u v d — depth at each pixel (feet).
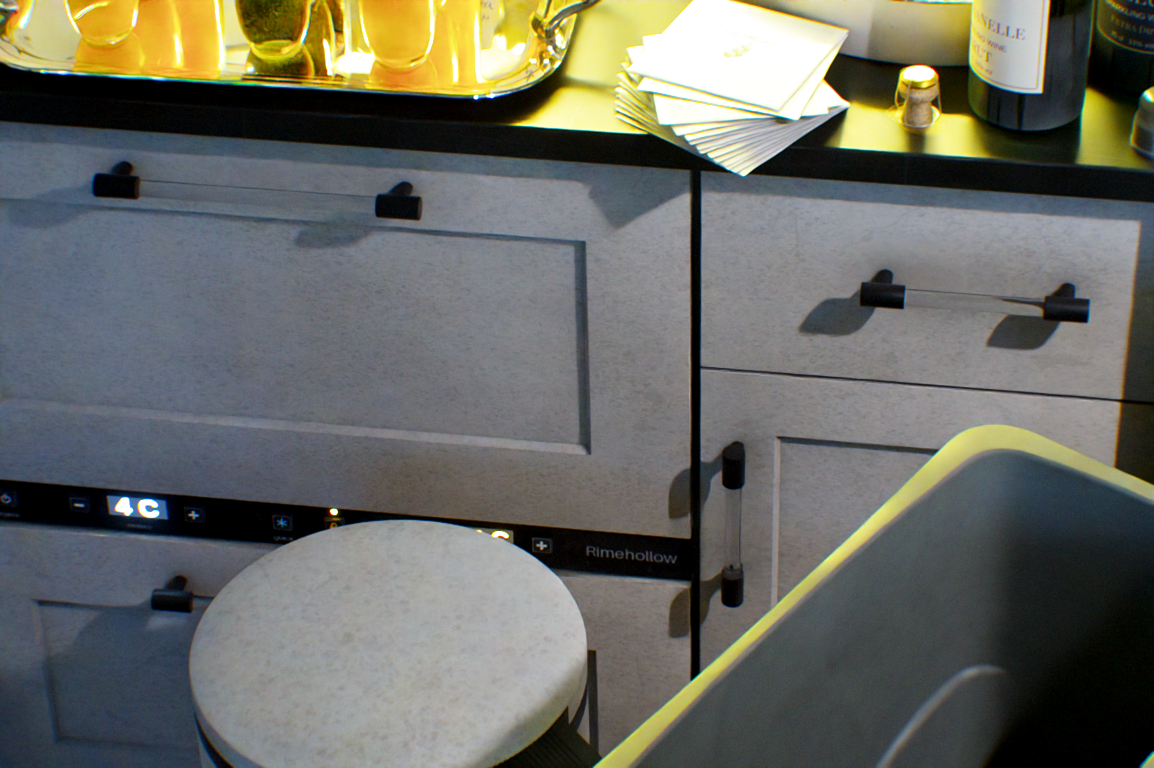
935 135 7.726
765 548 8.614
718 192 7.917
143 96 7.940
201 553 8.954
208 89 7.960
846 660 6.872
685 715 6.344
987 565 7.171
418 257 8.218
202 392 8.616
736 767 6.629
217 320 8.453
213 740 7.698
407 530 8.203
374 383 8.502
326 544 8.162
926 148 7.682
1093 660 7.173
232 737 7.626
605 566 8.767
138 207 8.232
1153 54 7.739
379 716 7.634
